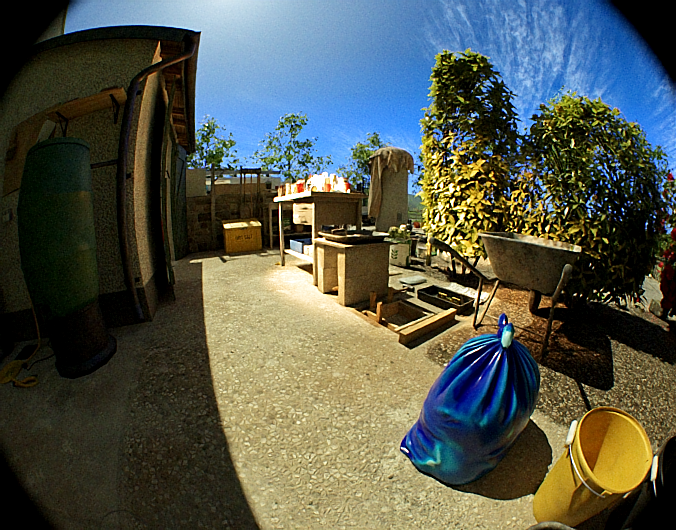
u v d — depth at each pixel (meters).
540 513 0.219
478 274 1.154
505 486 0.376
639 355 0.597
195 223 3.956
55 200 0.455
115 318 1.153
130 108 0.826
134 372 0.803
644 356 0.557
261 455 0.562
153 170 1.590
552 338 1.099
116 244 1.085
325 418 0.738
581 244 1.181
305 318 1.529
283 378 0.945
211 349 1.109
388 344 1.225
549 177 1.288
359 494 0.451
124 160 0.931
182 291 1.940
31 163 0.276
